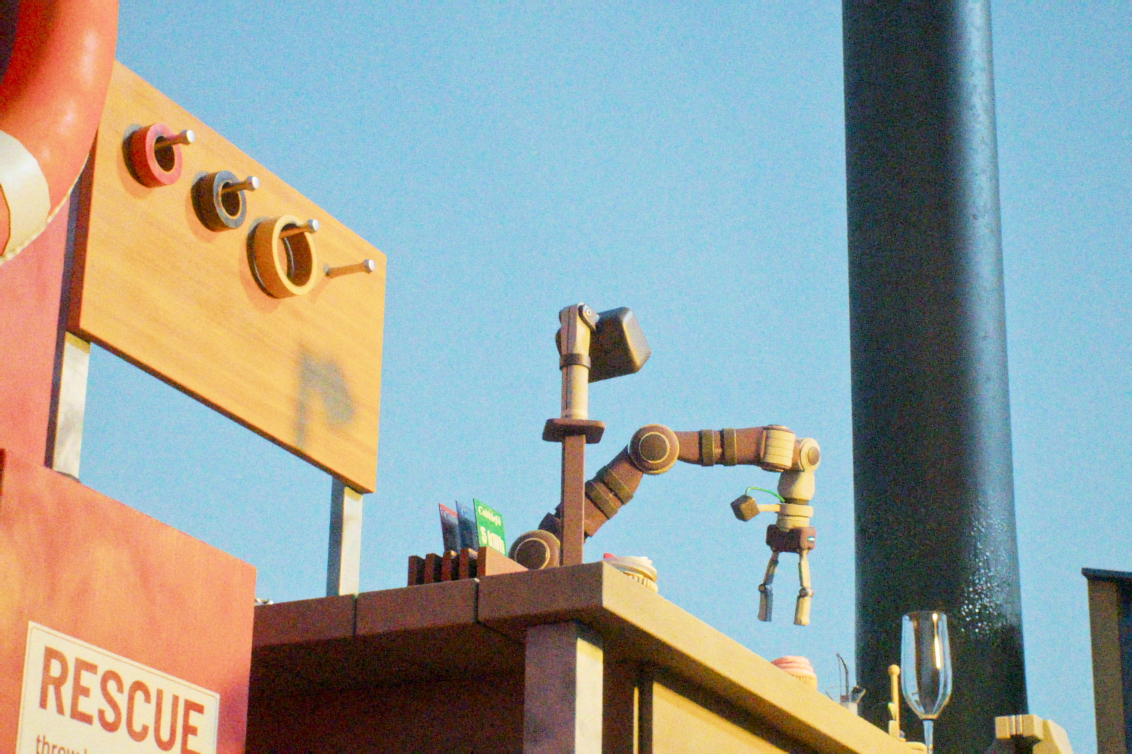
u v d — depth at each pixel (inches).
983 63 254.50
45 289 89.90
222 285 102.95
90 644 71.21
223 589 77.78
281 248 107.64
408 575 85.84
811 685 99.22
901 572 233.53
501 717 87.56
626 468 115.32
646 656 85.45
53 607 69.91
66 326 93.91
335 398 109.98
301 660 86.84
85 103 86.95
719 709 90.84
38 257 89.79
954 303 242.19
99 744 70.89
